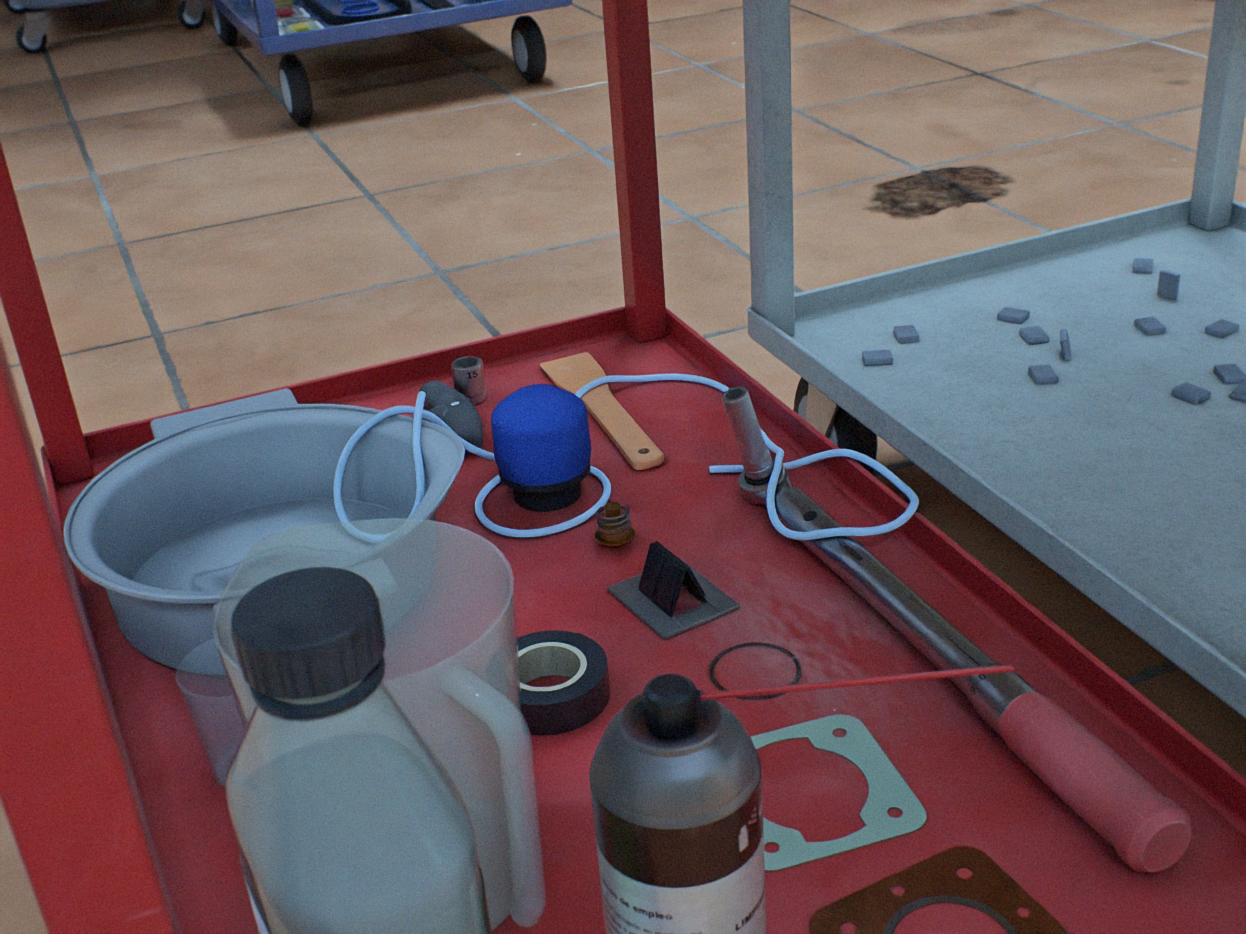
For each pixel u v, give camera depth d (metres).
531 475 0.904
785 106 1.038
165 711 0.777
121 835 0.320
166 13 2.931
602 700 0.749
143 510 0.896
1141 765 0.690
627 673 0.778
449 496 0.951
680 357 1.107
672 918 0.479
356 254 1.696
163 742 0.754
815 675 0.765
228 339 1.509
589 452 0.922
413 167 1.963
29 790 0.307
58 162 2.093
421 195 1.861
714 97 2.152
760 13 1.000
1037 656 0.766
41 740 0.303
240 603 0.405
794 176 1.826
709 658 0.784
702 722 0.476
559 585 0.854
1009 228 1.627
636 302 1.117
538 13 2.706
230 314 1.567
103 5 3.043
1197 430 0.959
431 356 1.095
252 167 2.011
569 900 0.641
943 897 0.627
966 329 1.116
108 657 0.822
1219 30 1.181
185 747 0.750
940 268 1.185
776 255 1.088
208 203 1.891
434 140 2.063
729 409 0.883
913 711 0.735
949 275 1.192
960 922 0.616
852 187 1.777
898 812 0.674
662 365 1.098
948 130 1.943
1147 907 0.616
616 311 1.141
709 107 2.110
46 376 0.963
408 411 0.919
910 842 0.658
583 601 0.838
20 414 0.280
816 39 2.403
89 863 0.320
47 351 0.957
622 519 0.882
